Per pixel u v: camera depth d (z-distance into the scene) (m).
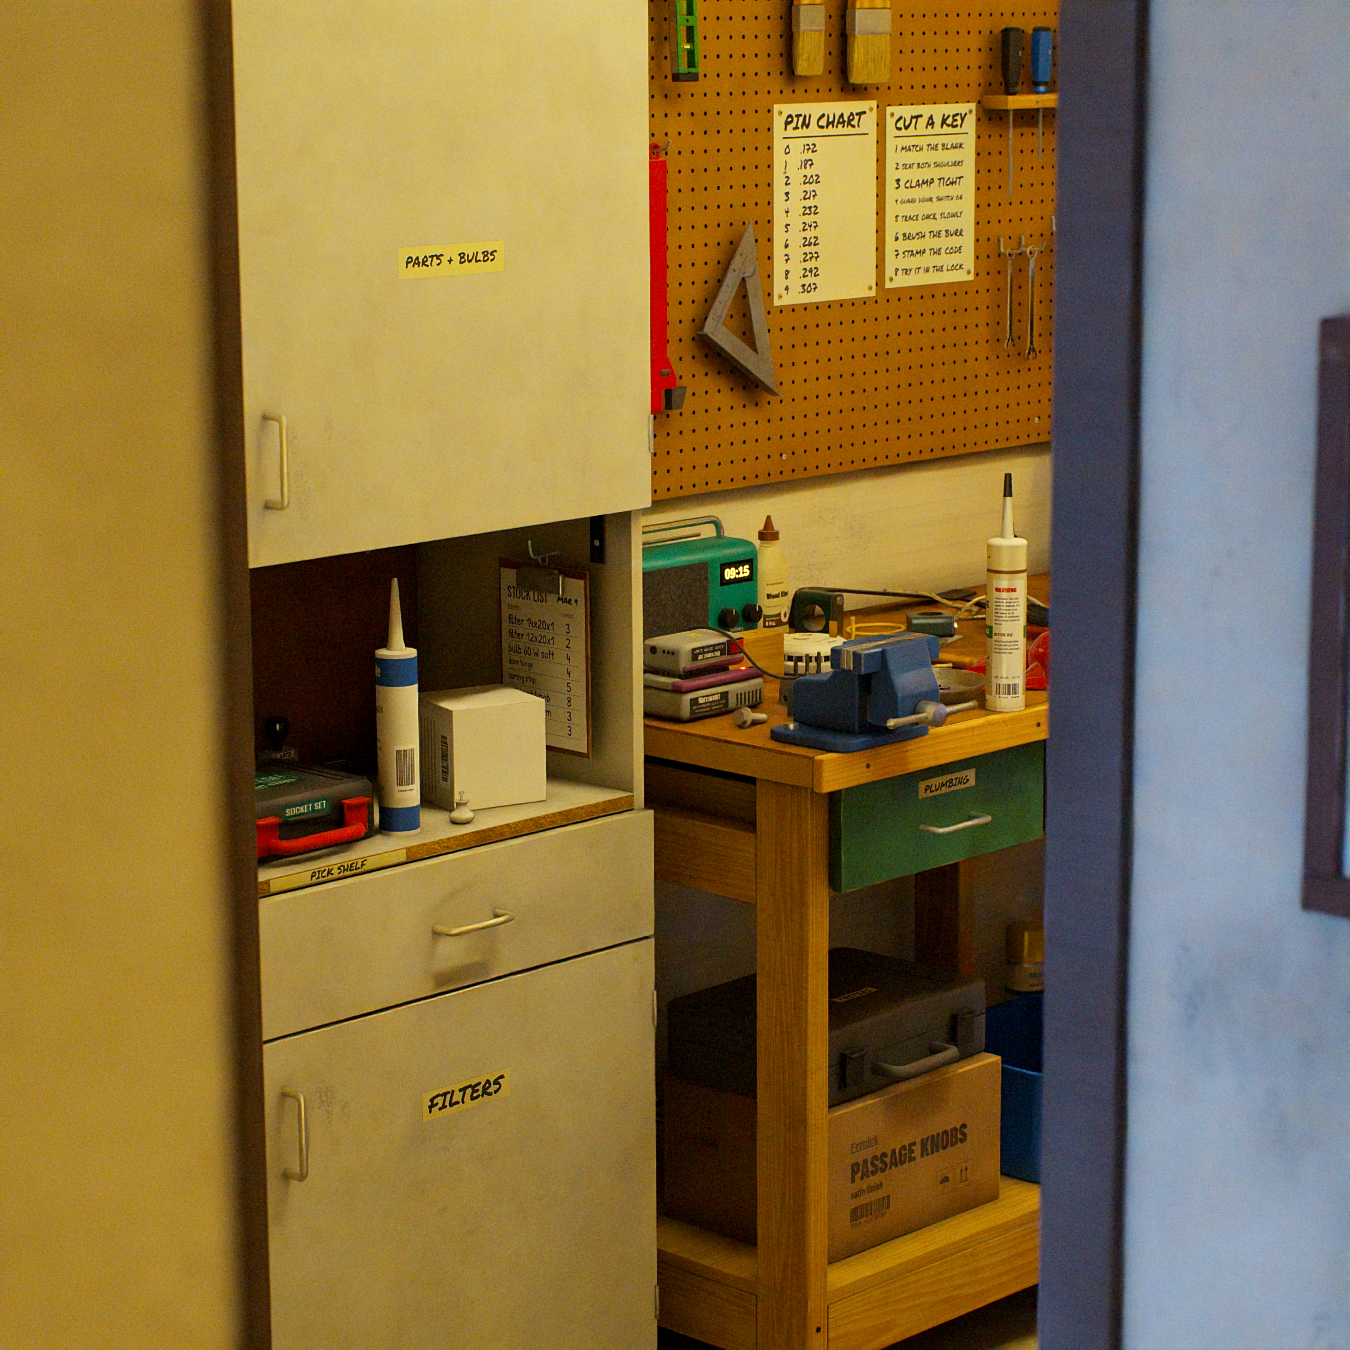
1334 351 1.844
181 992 0.707
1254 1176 1.981
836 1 4.917
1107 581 1.979
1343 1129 1.933
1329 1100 1.937
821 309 4.980
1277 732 1.926
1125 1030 2.029
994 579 4.385
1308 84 1.853
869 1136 4.480
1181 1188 2.019
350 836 3.986
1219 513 1.933
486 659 4.440
